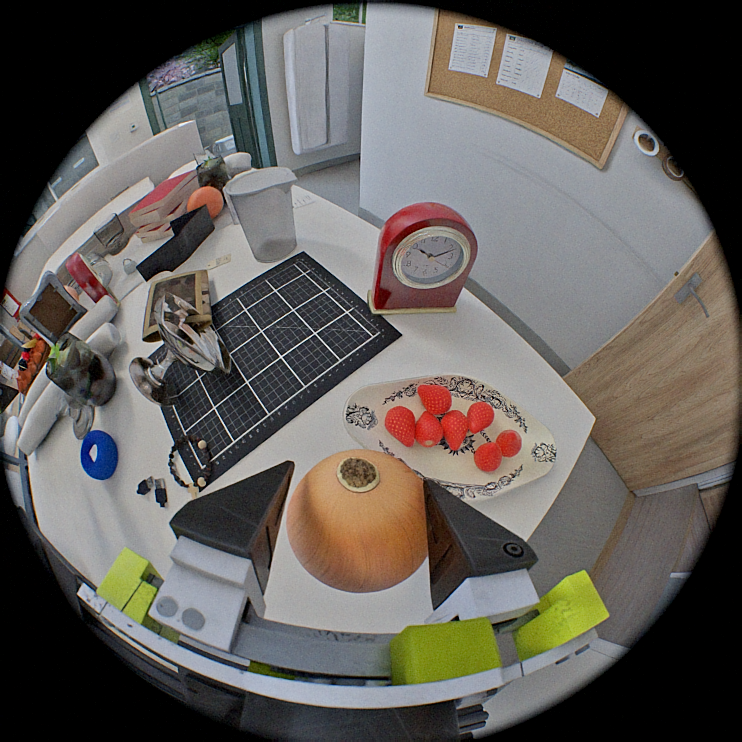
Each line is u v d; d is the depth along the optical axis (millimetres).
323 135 1829
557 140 544
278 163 2059
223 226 425
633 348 725
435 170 1136
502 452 235
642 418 800
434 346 316
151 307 265
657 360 630
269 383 284
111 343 265
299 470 248
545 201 815
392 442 250
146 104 633
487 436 261
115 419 251
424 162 1141
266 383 284
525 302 1289
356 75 1493
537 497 239
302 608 185
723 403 330
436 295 311
